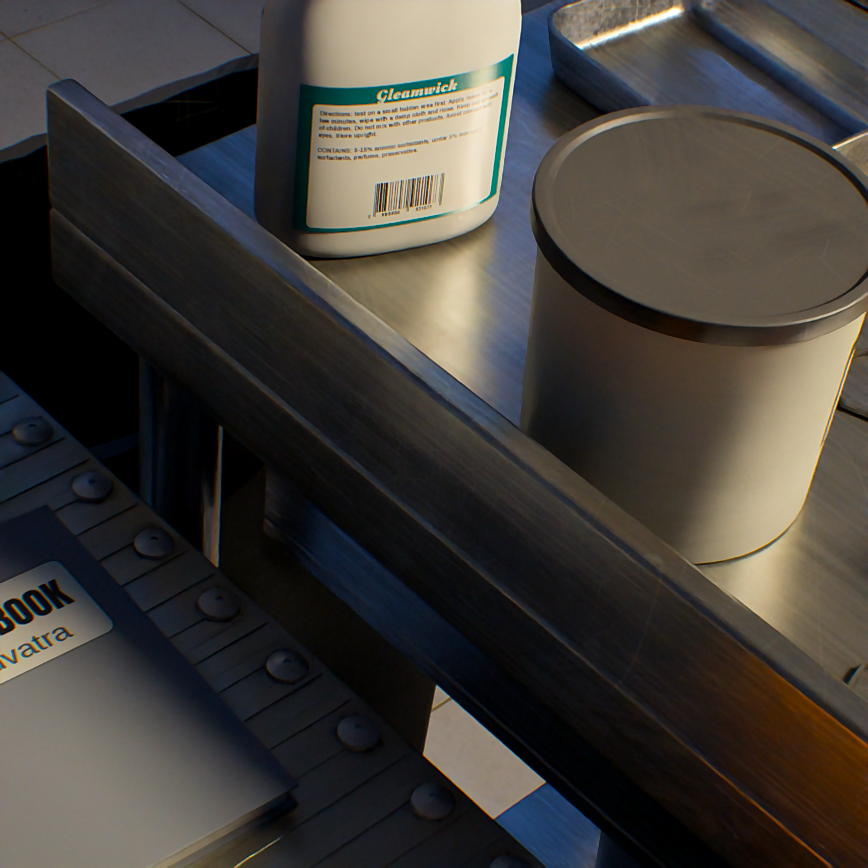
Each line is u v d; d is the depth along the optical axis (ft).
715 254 2.491
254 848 2.569
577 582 2.495
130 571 2.867
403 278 3.018
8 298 4.259
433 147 2.949
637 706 2.510
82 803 2.541
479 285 3.027
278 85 2.850
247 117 4.462
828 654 2.594
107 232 2.948
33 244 4.238
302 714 2.725
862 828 2.305
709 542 2.650
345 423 2.712
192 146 4.407
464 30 2.852
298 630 4.290
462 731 6.070
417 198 2.995
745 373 2.460
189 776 2.588
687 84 3.445
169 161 2.820
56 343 4.422
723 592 2.370
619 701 2.531
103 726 2.627
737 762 2.415
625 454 2.564
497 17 2.876
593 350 2.498
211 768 2.601
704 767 2.464
